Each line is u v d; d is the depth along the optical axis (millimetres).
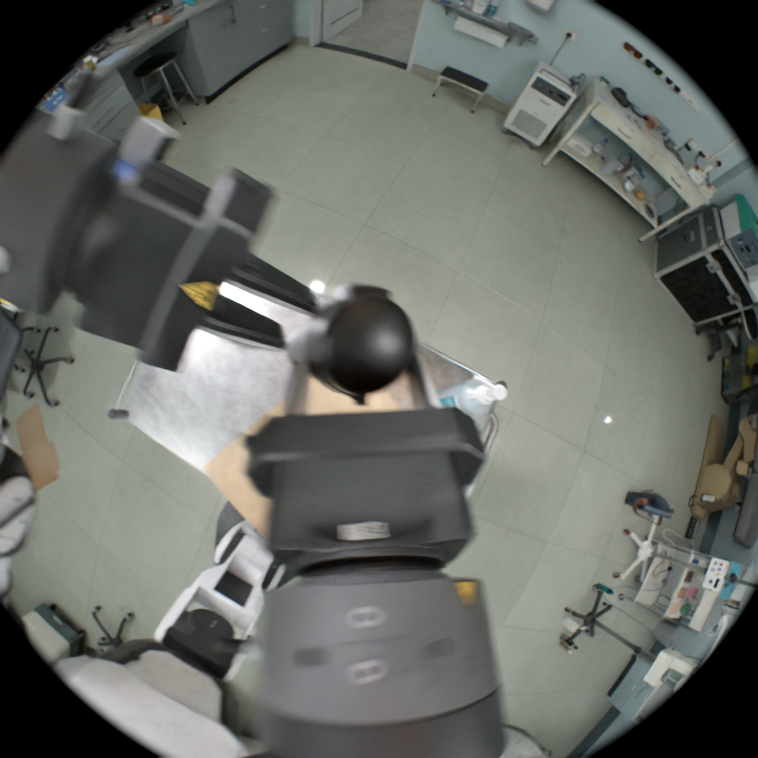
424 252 1652
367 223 1636
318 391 626
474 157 1827
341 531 103
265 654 70
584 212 1906
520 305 1687
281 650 66
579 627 1460
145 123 118
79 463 1243
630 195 1731
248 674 1194
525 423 1591
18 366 1229
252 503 579
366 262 1601
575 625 1349
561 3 817
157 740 118
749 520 1049
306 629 68
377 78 1870
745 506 1131
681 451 1756
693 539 1687
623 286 1853
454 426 136
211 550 1300
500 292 1680
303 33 1742
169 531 1281
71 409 1276
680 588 1097
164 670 235
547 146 1982
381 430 135
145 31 763
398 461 127
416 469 124
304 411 181
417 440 131
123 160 128
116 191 85
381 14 2144
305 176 1637
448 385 666
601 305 1787
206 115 1637
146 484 1299
